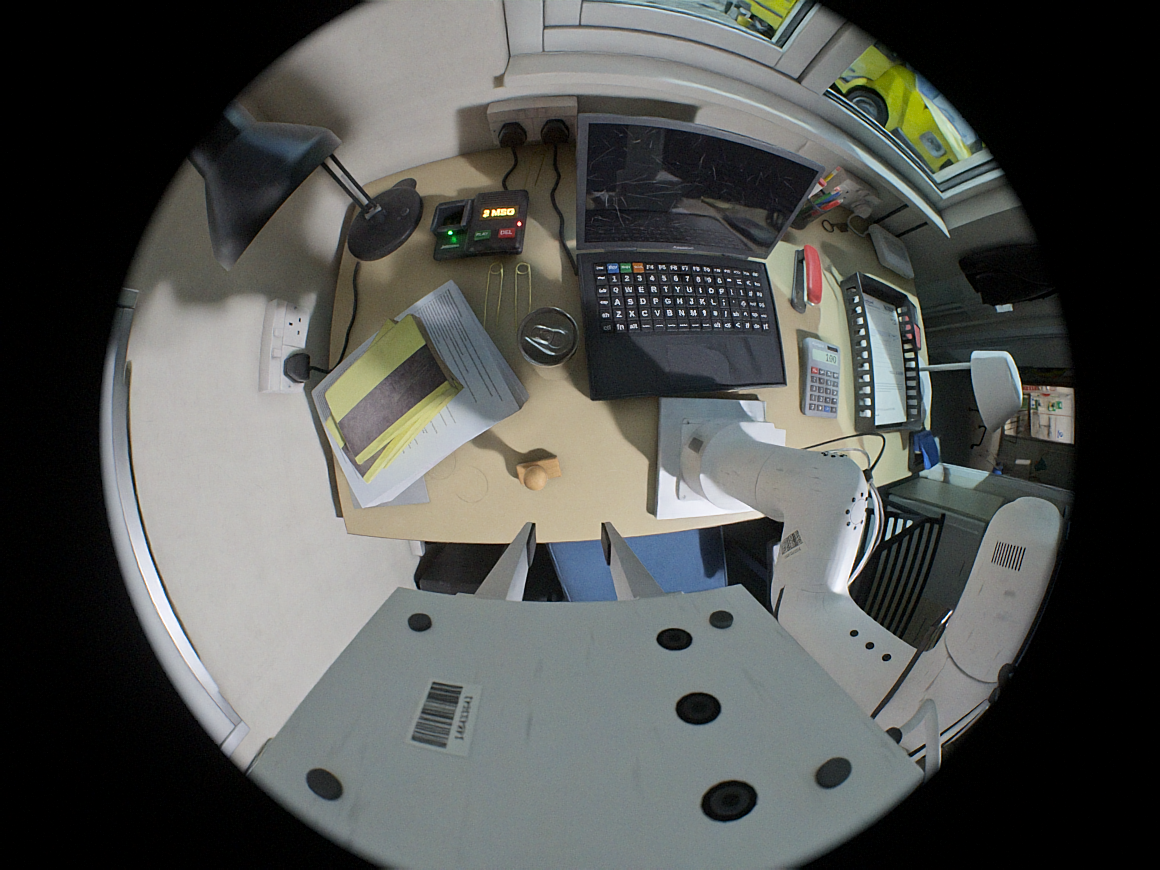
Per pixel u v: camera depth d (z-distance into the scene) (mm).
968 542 606
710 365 443
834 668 126
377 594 547
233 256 75
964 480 931
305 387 397
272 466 307
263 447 289
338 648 350
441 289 365
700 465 381
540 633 59
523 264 431
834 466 197
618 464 464
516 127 317
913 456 506
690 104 289
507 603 70
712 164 255
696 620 62
